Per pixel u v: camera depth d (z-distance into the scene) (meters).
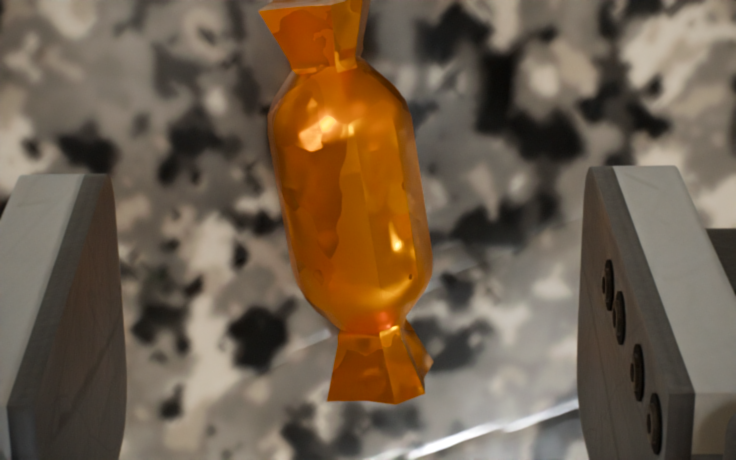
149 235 0.164
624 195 0.128
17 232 0.122
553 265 0.167
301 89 0.150
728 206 0.166
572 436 0.172
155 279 0.165
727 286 0.114
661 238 0.121
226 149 0.162
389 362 0.155
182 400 0.168
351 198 0.148
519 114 0.163
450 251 0.166
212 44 0.159
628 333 0.116
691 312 0.111
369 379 0.156
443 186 0.164
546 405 0.171
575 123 0.163
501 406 0.170
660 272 0.116
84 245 0.121
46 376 0.106
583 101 0.163
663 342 0.108
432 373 0.169
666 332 0.109
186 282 0.165
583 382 0.139
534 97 0.162
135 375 0.168
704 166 0.165
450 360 0.169
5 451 0.102
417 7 0.159
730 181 0.166
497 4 0.160
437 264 0.166
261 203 0.164
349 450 0.171
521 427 0.171
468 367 0.169
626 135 0.164
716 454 0.104
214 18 0.159
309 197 0.150
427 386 0.169
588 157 0.164
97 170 0.162
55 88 0.160
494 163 0.164
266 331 0.167
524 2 0.160
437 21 0.160
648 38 0.161
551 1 0.160
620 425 0.121
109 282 0.133
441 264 0.166
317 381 0.169
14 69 0.159
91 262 0.124
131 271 0.165
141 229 0.164
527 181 0.164
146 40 0.159
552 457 0.172
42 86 0.160
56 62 0.159
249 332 0.167
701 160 0.165
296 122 0.149
